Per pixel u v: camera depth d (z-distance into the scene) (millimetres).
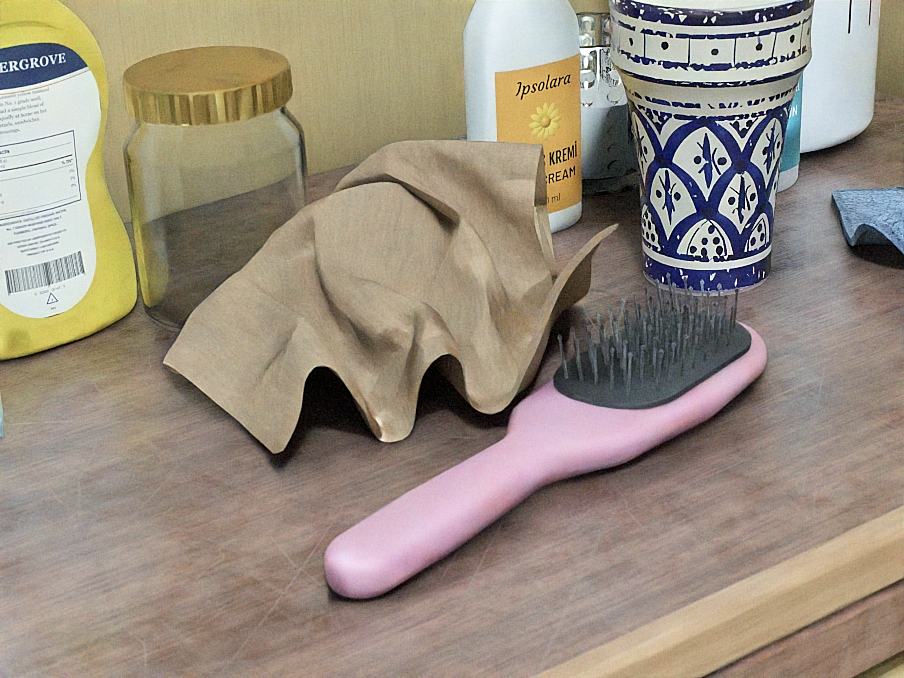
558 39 785
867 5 885
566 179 817
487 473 578
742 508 584
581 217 844
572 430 604
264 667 512
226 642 525
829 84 885
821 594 514
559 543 569
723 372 643
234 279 683
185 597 549
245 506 600
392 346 667
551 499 595
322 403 671
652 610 531
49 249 711
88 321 732
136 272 804
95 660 519
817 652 523
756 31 684
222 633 530
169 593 552
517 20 771
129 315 758
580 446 598
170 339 733
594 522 580
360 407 627
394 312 666
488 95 783
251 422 645
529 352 648
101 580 560
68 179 708
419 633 525
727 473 606
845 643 530
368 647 520
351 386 623
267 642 524
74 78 698
